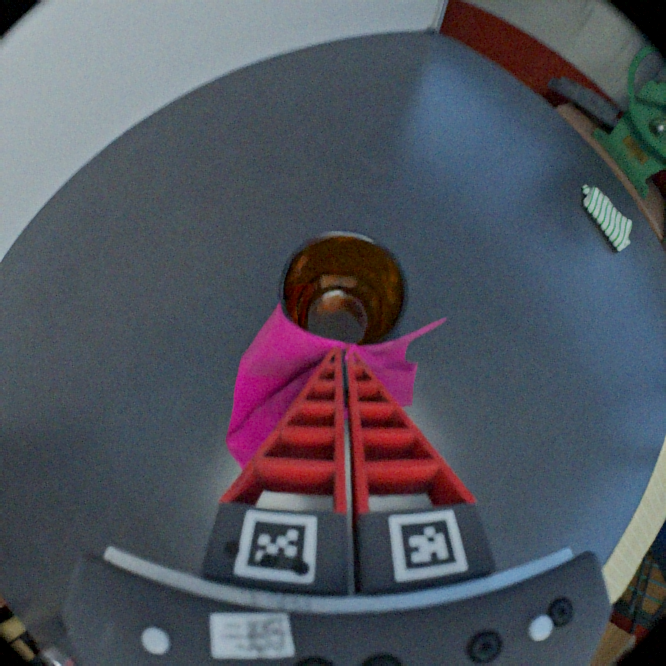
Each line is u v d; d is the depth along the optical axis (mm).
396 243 276
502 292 268
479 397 247
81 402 241
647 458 222
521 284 270
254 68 348
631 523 200
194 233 278
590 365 253
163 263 271
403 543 55
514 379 250
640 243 297
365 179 291
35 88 129
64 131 231
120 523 216
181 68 286
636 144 360
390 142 305
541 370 252
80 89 193
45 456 225
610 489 219
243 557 51
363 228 278
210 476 232
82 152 290
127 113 296
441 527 58
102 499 221
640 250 293
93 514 216
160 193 290
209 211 283
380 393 116
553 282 272
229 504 64
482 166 302
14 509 200
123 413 241
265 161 297
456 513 61
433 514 62
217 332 257
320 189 288
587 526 210
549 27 389
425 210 284
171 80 296
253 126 311
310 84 333
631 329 263
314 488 83
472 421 243
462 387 249
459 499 68
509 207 290
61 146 247
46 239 284
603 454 230
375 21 356
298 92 328
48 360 249
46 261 276
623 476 221
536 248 280
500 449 237
